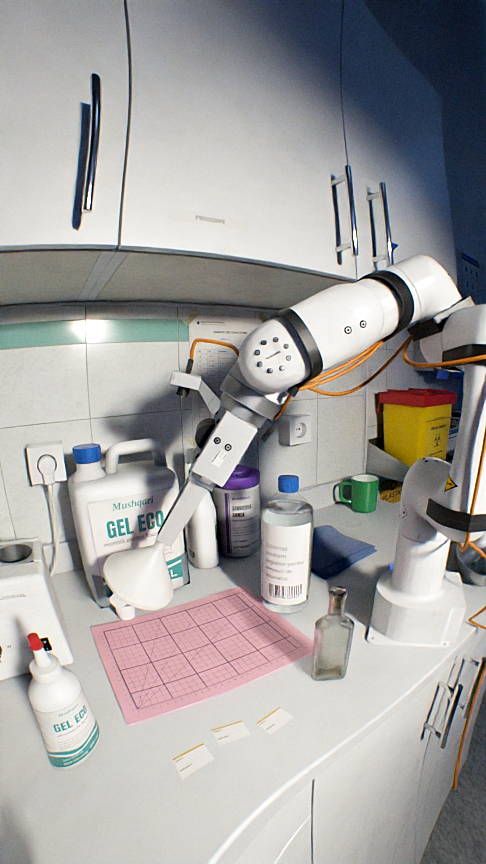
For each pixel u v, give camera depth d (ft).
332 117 1.674
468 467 1.090
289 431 2.953
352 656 1.470
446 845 2.358
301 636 1.644
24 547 1.485
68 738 0.848
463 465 1.101
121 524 1.844
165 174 1.263
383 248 2.005
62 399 2.135
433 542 1.454
